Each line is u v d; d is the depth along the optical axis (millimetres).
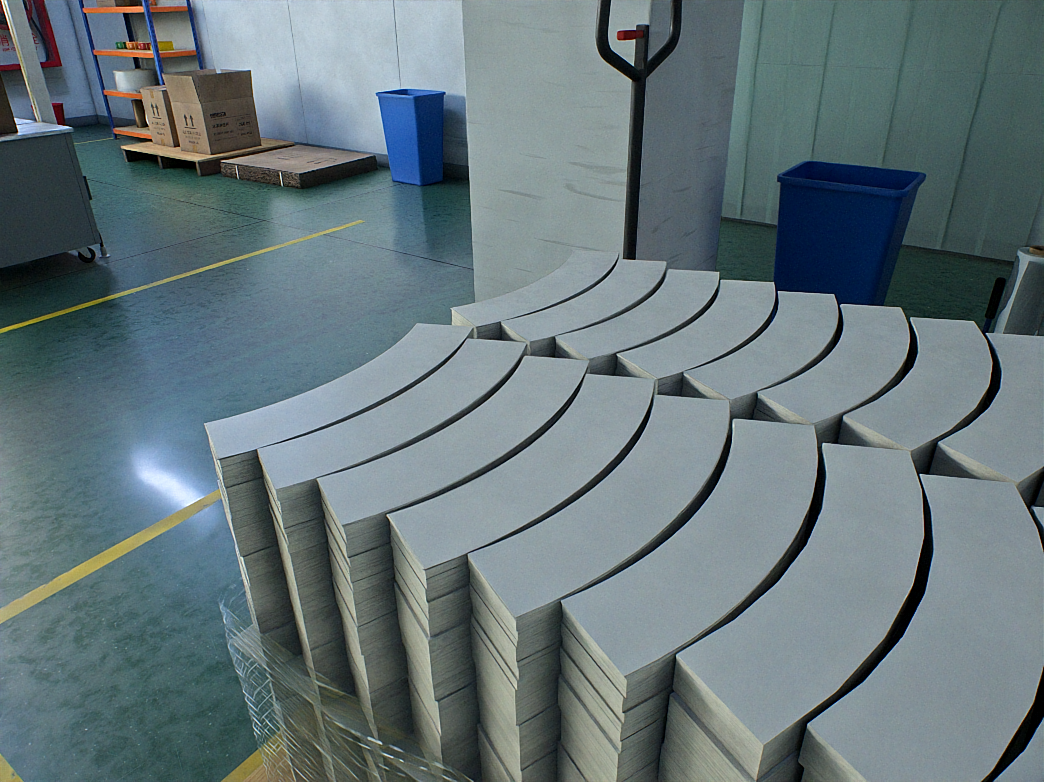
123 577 1707
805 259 2592
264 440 820
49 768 1280
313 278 3519
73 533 1851
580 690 605
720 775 522
